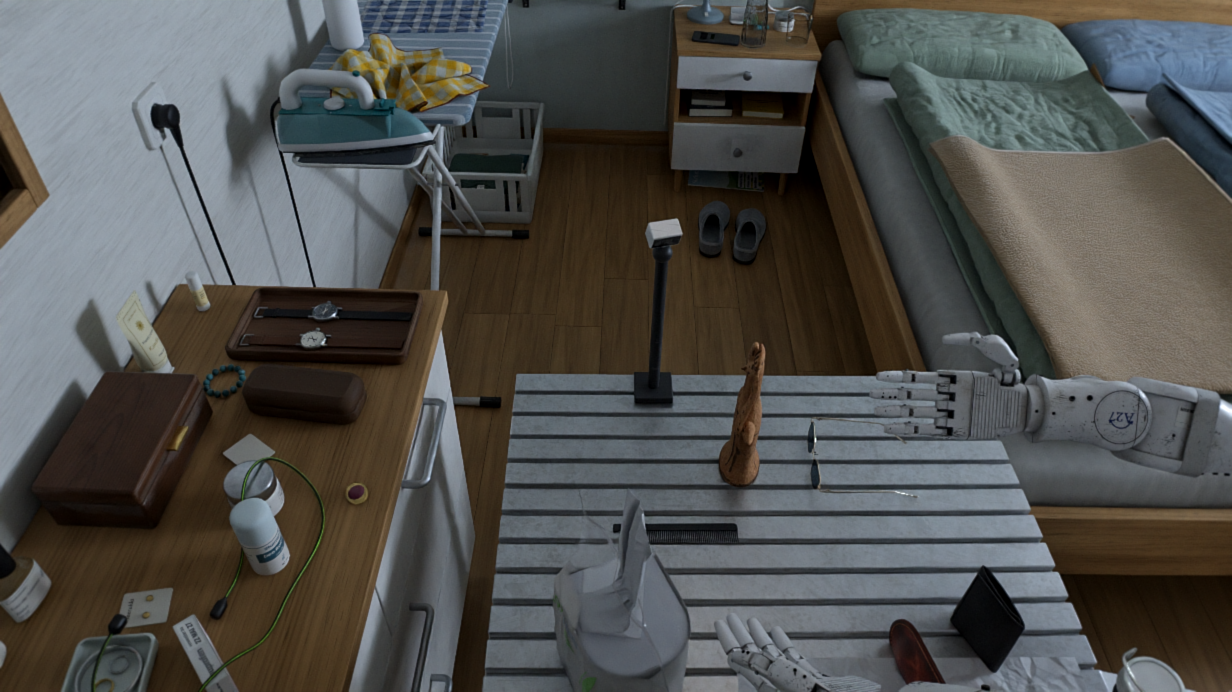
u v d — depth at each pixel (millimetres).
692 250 2814
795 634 1041
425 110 1658
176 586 966
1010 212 1840
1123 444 914
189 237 1411
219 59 1493
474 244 2812
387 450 1125
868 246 2206
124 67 1203
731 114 2876
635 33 3029
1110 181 2025
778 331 2524
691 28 2786
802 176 3176
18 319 1002
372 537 1024
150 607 944
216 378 1216
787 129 2840
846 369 2410
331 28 1820
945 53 2590
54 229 1064
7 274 981
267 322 1299
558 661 1004
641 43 3054
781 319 2565
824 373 2396
